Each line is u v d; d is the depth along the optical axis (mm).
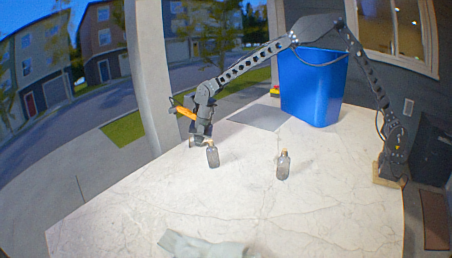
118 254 299
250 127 860
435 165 806
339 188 451
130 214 424
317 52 637
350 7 1174
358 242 280
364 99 1538
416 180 1007
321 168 545
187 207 457
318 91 715
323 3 1349
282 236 352
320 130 775
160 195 499
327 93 703
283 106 979
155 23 674
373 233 283
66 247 261
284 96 943
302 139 721
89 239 316
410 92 1113
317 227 354
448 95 705
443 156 714
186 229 390
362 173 482
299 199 446
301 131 783
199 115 677
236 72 579
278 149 675
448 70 611
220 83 591
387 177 402
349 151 602
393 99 1293
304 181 505
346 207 383
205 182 547
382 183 406
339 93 741
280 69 896
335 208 391
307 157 609
